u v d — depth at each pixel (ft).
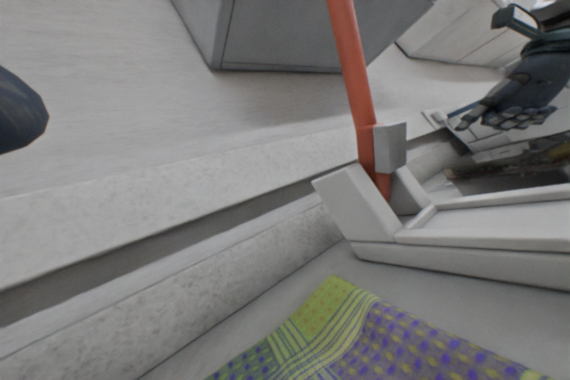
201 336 0.675
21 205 0.567
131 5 1.265
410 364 0.301
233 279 0.787
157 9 1.345
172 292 0.693
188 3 1.174
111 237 0.618
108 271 0.694
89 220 0.614
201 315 0.698
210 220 0.904
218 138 1.107
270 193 1.092
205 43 1.184
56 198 0.605
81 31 1.045
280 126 1.347
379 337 0.365
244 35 1.118
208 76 1.274
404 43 3.113
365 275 0.654
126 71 1.052
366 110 0.672
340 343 0.404
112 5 1.202
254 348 0.464
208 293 0.734
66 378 0.528
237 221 0.952
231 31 1.062
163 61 1.179
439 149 2.075
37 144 0.765
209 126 1.116
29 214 0.566
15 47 0.880
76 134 0.833
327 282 0.576
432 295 0.465
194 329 0.675
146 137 0.946
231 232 0.919
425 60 3.570
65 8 1.064
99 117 0.899
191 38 1.359
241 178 0.889
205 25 1.099
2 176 0.687
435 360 0.288
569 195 0.477
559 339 0.293
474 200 0.631
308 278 0.789
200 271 0.753
